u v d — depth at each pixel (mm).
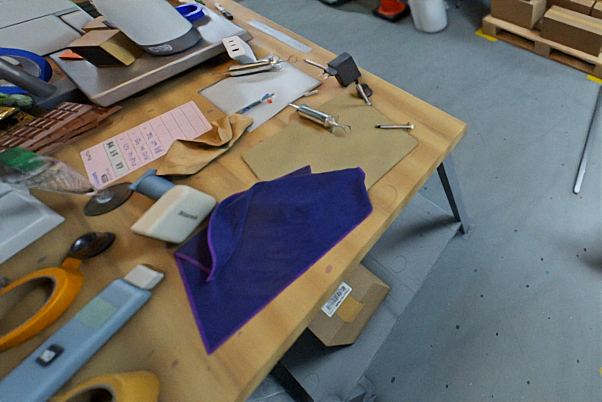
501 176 1494
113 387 338
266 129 657
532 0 2098
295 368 825
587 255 1251
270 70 794
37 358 362
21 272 447
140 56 716
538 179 1493
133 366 382
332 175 575
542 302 1123
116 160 584
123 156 591
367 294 823
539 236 1295
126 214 514
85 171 565
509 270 1194
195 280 451
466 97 1880
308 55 848
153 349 394
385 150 631
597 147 1655
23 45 746
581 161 1584
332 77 788
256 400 734
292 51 857
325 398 745
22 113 626
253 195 546
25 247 470
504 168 1528
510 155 1587
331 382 809
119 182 554
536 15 2214
